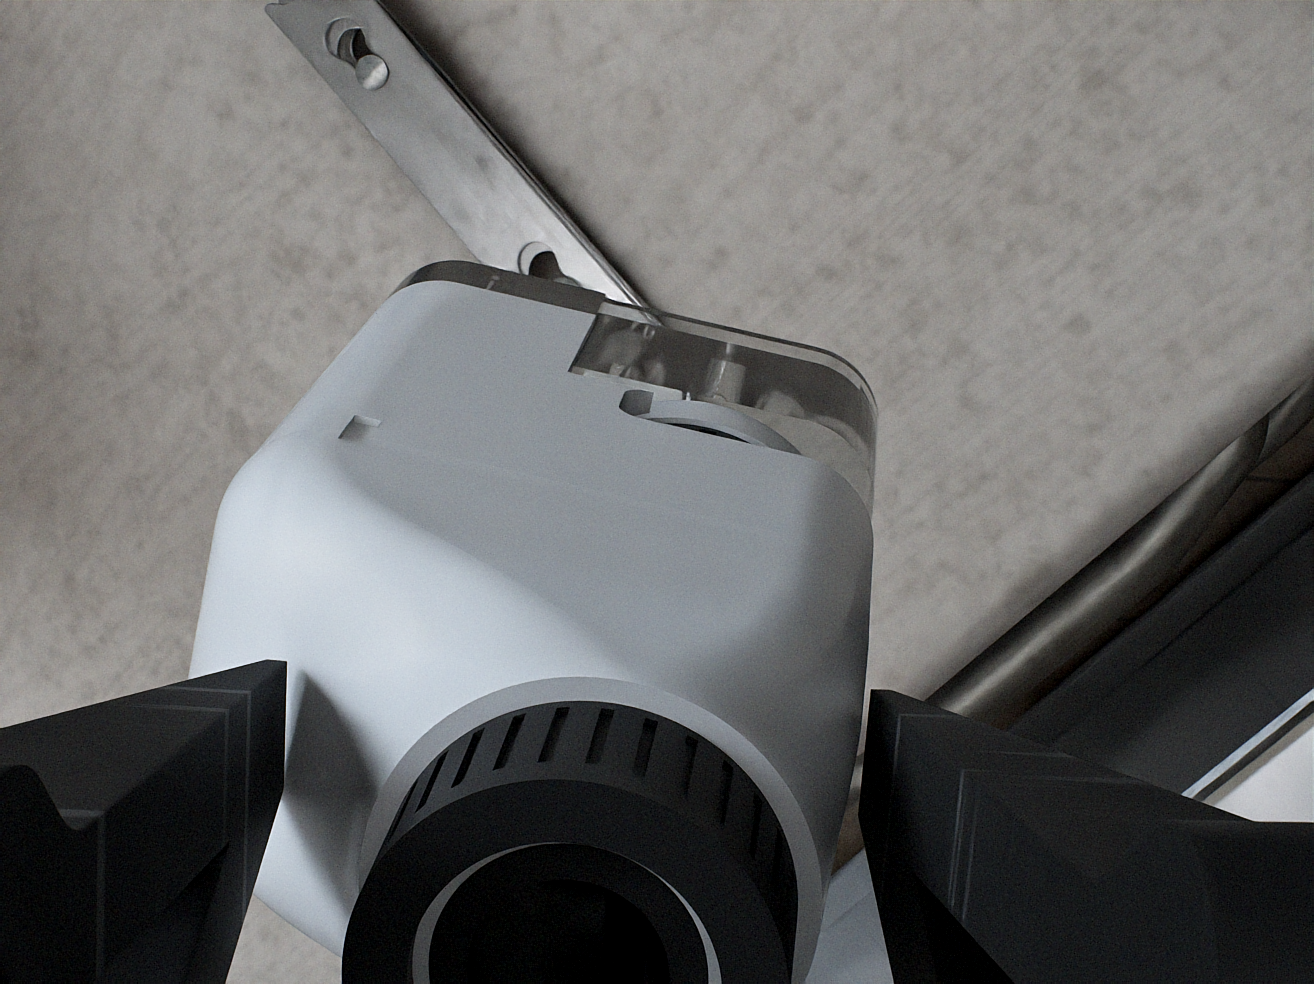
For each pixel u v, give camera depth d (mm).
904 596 454
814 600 207
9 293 504
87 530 507
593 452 229
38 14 492
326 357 484
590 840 173
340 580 200
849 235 447
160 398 497
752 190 451
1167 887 137
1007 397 442
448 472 215
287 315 485
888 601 455
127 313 496
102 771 162
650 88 455
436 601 196
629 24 454
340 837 198
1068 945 153
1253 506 1236
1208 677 1104
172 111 486
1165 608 1121
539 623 192
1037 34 431
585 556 203
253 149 482
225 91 482
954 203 440
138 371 498
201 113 484
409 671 194
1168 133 426
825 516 227
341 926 202
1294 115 419
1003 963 165
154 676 508
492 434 227
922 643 454
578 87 459
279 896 208
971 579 450
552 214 458
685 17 450
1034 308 438
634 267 461
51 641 514
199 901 182
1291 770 402
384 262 477
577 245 458
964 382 444
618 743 179
